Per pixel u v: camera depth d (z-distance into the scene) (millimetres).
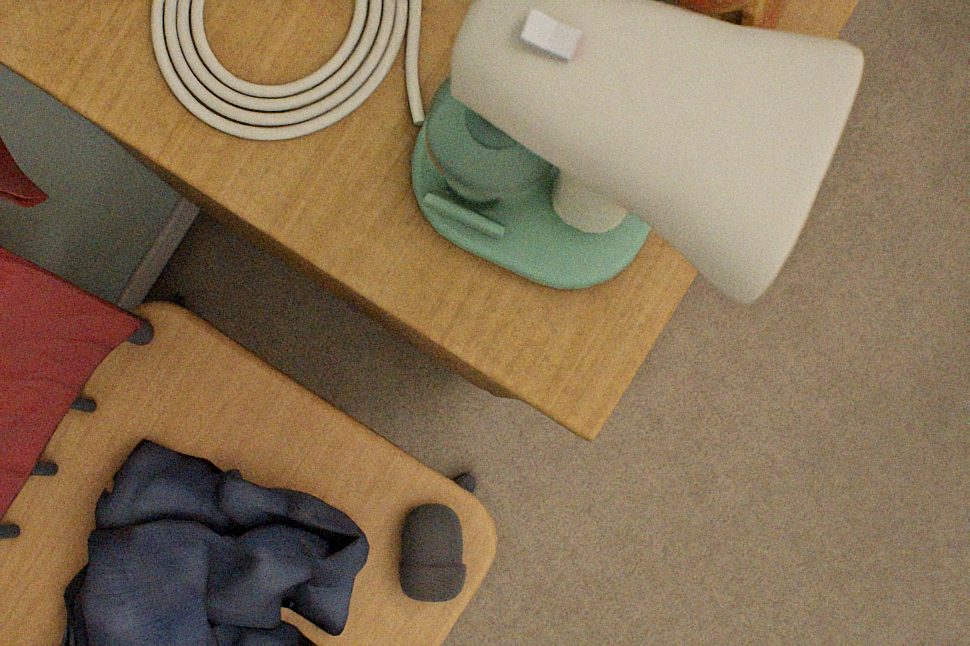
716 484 1612
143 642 1088
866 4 1639
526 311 701
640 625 1605
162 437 1163
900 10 1639
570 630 1605
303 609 1143
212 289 1625
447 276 702
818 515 1610
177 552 1102
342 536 1111
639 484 1613
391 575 1157
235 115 700
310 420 1163
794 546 1608
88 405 1144
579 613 1606
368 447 1162
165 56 703
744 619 1604
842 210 1627
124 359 1166
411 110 700
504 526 1611
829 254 1624
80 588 1153
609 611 1606
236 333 1623
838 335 1620
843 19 709
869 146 1631
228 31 709
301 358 1621
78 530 1160
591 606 1606
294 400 1164
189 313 1171
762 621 1604
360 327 1622
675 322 1621
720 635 1604
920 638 1602
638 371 1619
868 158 1630
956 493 1610
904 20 1638
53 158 1062
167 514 1120
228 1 710
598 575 1608
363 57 703
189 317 1169
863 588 1605
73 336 999
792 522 1610
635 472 1613
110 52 709
